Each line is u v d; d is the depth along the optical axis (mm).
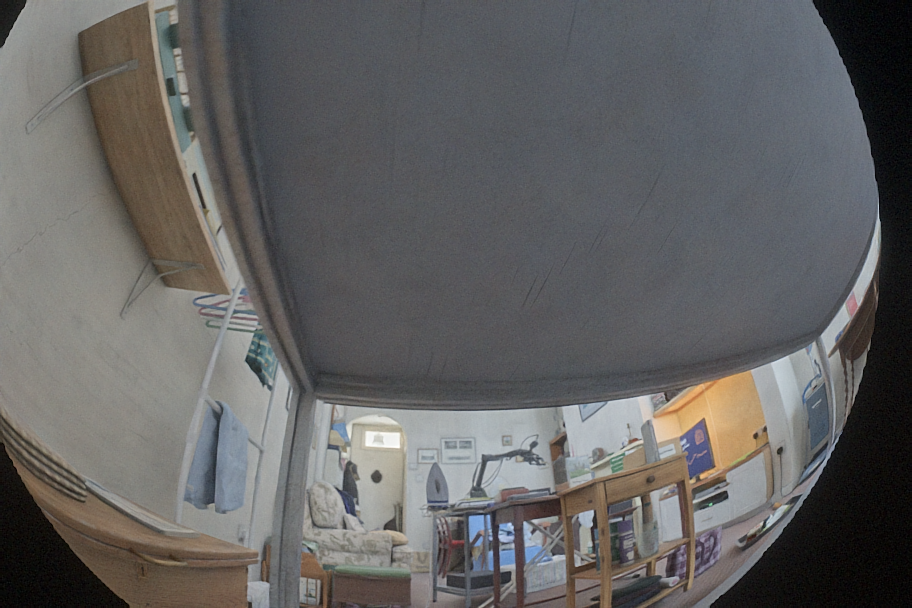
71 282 543
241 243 302
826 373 524
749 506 960
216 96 203
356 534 1825
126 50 473
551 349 502
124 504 348
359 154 282
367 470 5600
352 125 264
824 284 447
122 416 682
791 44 151
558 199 311
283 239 347
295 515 383
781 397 1180
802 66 160
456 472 4513
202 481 777
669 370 592
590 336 481
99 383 610
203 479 784
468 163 288
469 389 562
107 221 684
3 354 257
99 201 643
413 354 504
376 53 225
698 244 350
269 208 310
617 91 235
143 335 850
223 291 996
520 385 569
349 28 211
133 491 619
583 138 267
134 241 813
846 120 160
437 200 314
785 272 397
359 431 6135
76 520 104
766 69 186
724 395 2023
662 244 350
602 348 510
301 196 311
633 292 410
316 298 414
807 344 640
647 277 390
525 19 204
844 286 485
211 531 1011
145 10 425
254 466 1661
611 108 246
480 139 272
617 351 521
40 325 416
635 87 231
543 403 569
